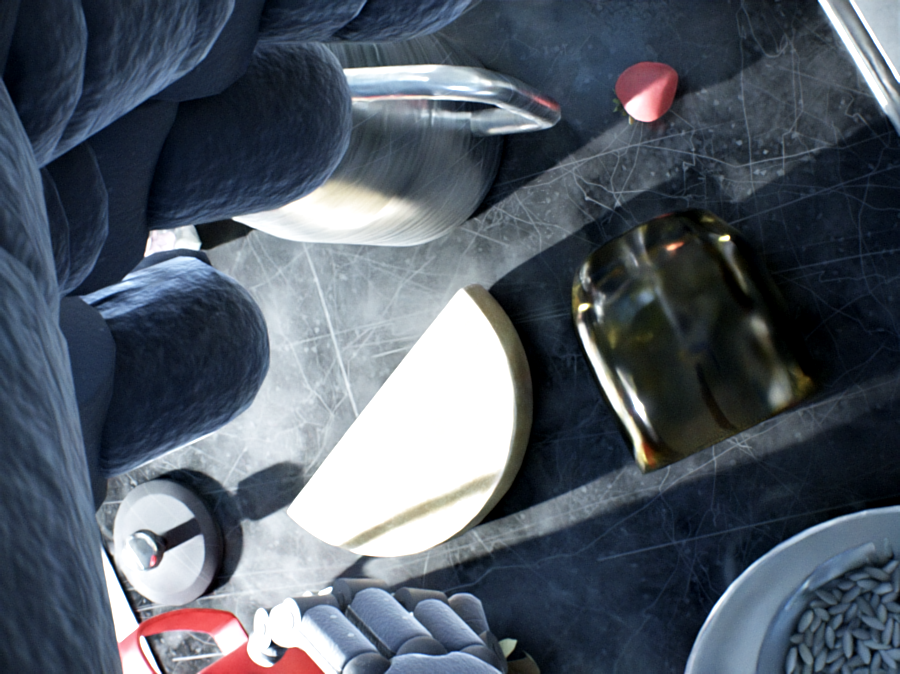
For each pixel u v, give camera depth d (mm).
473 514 499
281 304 563
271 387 567
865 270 460
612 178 498
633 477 500
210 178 82
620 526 503
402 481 510
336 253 550
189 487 585
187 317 92
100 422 87
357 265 546
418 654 394
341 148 90
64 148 51
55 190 69
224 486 580
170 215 82
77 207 71
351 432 517
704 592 490
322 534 528
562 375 511
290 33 67
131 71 50
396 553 515
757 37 472
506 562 524
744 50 475
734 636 454
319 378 556
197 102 79
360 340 547
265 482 570
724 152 480
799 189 469
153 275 95
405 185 437
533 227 513
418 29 73
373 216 440
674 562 495
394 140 417
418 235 502
